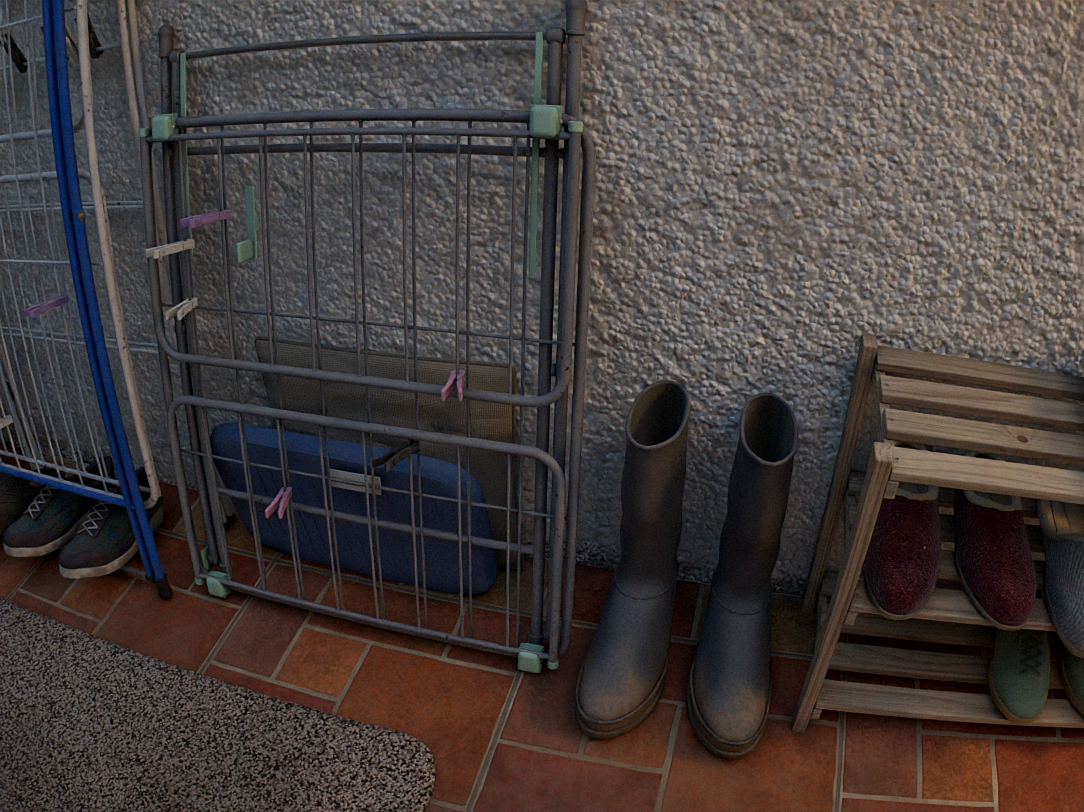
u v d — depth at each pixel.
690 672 1.065
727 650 1.012
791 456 0.892
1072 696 0.910
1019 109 0.749
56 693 1.045
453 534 1.095
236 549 1.327
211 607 1.216
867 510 0.785
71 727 0.998
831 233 0.897
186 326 1.080
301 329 1.174
